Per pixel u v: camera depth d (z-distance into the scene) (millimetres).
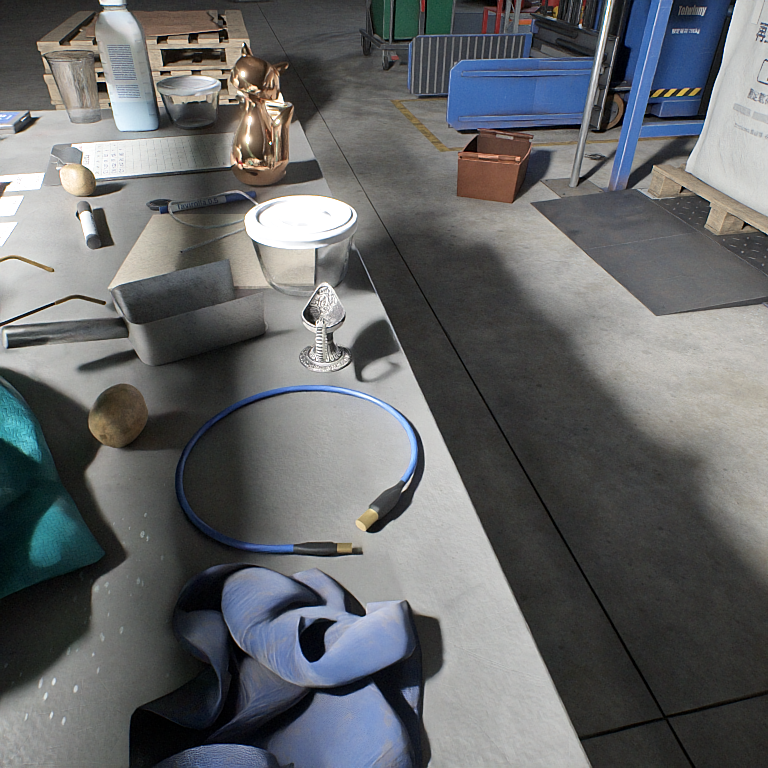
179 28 3341
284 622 350
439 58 4823
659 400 1962
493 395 1968
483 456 1744
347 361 611
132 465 494
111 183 1007
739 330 2308
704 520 1570
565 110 4204
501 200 3307
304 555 428
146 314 654
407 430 526
